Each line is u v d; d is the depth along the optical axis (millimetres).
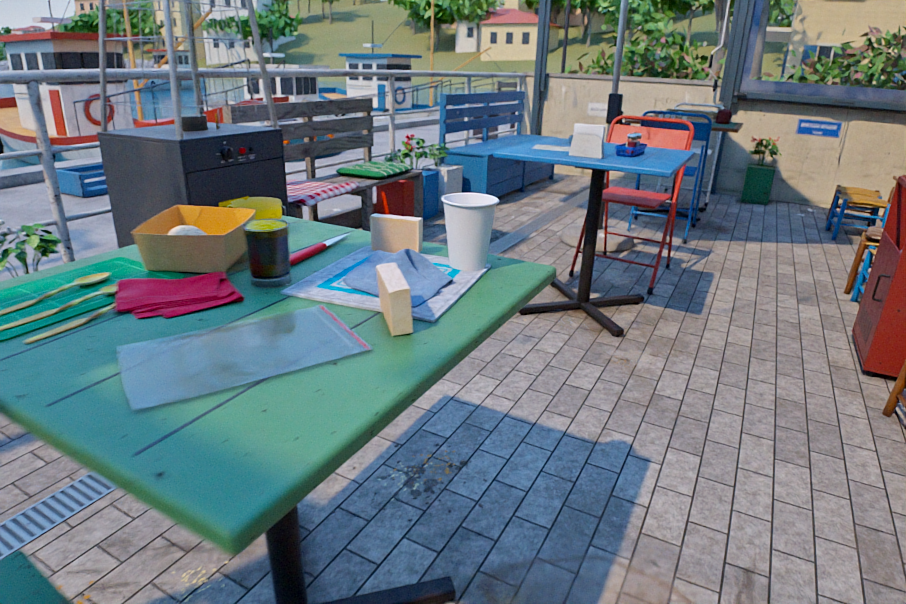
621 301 2722
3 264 1864
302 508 1423
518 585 1227
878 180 4852
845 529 1392
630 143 2310
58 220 2226
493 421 1809
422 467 1588
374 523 1385
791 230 4255
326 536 1340
